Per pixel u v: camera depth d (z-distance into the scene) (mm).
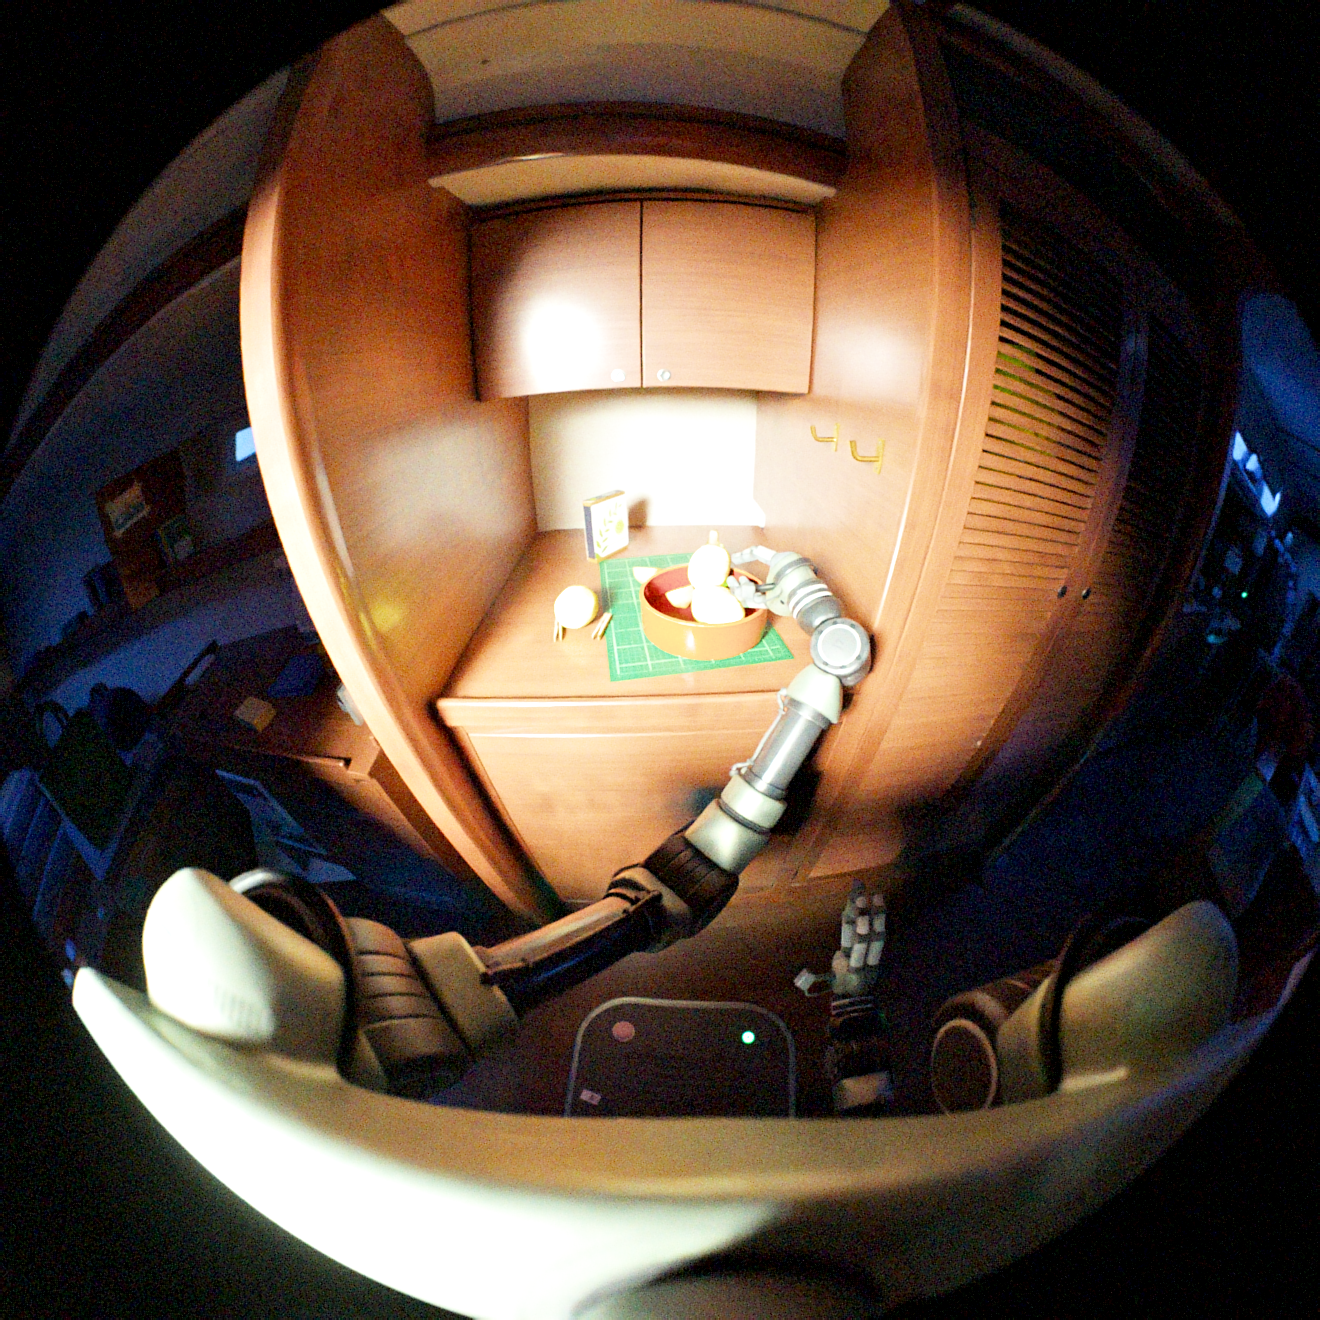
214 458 680
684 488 1209
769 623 760
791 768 470
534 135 268
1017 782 865
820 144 314
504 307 567
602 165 352
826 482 687
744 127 296
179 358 369
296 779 630
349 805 676
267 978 70
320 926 125
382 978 156
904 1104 545
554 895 1021
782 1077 550
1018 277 247
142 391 339
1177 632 980
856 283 441
